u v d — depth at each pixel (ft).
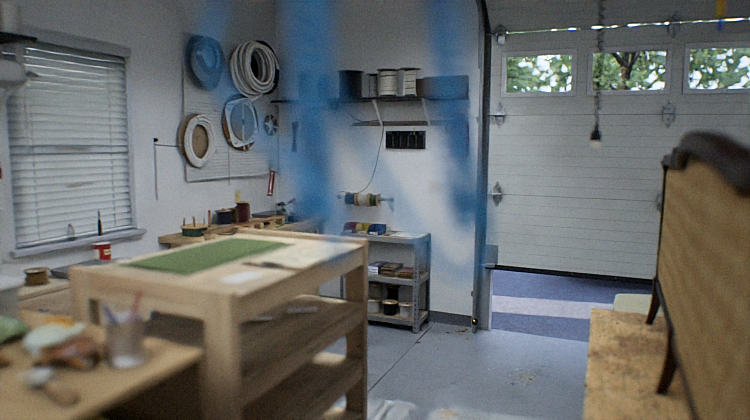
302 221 1.450
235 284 5.024
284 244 7.035
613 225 12.291
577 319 14.908
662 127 11.648
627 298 10.056
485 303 13.928
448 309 14.464
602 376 5.816
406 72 13.530
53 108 9.553
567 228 12.722
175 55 12.087
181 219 12.586
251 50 13.494
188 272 5.423
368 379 11.014
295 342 5.721
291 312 6.576
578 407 9.821
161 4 11.594
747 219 2.681
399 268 14.305
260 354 5.378
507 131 13.053
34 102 9.177
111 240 10.757
